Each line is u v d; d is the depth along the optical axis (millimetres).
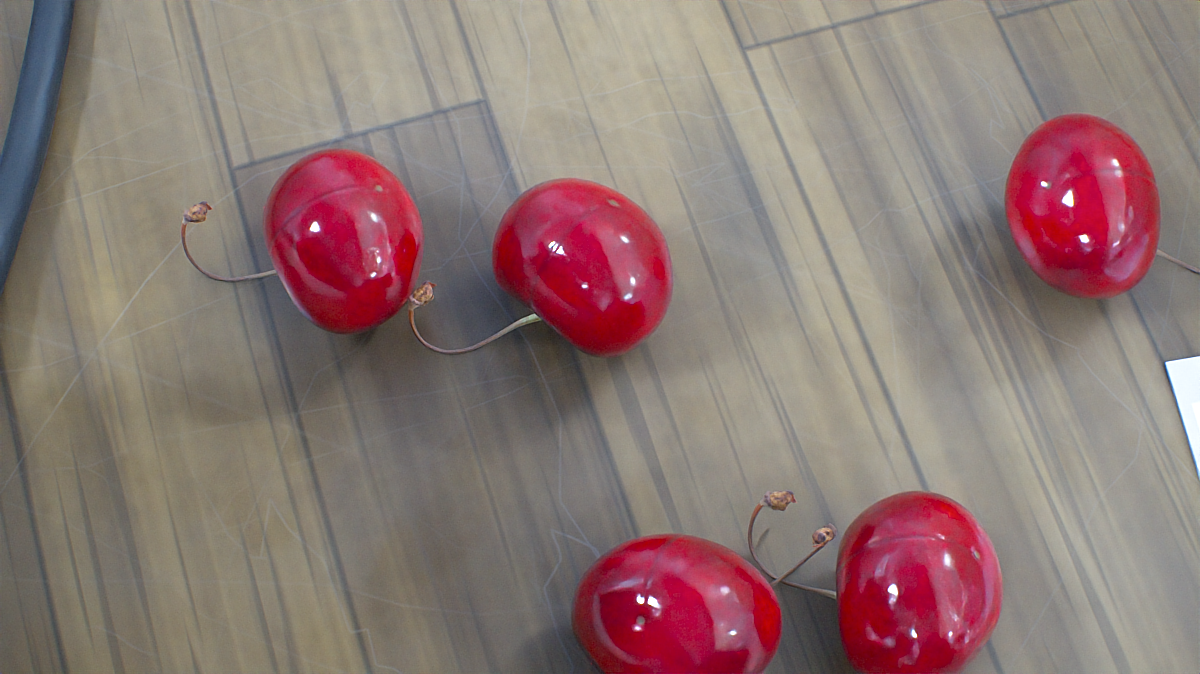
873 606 280
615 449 314
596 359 320
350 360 321
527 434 315
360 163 312
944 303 324
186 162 337
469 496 310
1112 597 302
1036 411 316
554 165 336
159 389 319
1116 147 310
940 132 338
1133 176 308
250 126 340
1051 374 318
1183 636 299
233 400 318
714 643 276
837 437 314
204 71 345
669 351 321
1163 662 297
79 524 309
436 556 306
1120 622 300
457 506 310
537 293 306
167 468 313
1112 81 342
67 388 319
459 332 323
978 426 315
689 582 278
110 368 320
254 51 347
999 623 301
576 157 336
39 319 324
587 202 307
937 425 315
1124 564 304
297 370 320
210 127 340
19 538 308
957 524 285
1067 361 319
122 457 314
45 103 336
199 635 301
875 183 334
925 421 315
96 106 342
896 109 340
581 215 305
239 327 323
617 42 346
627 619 279
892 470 312
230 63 346
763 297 325
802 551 306
